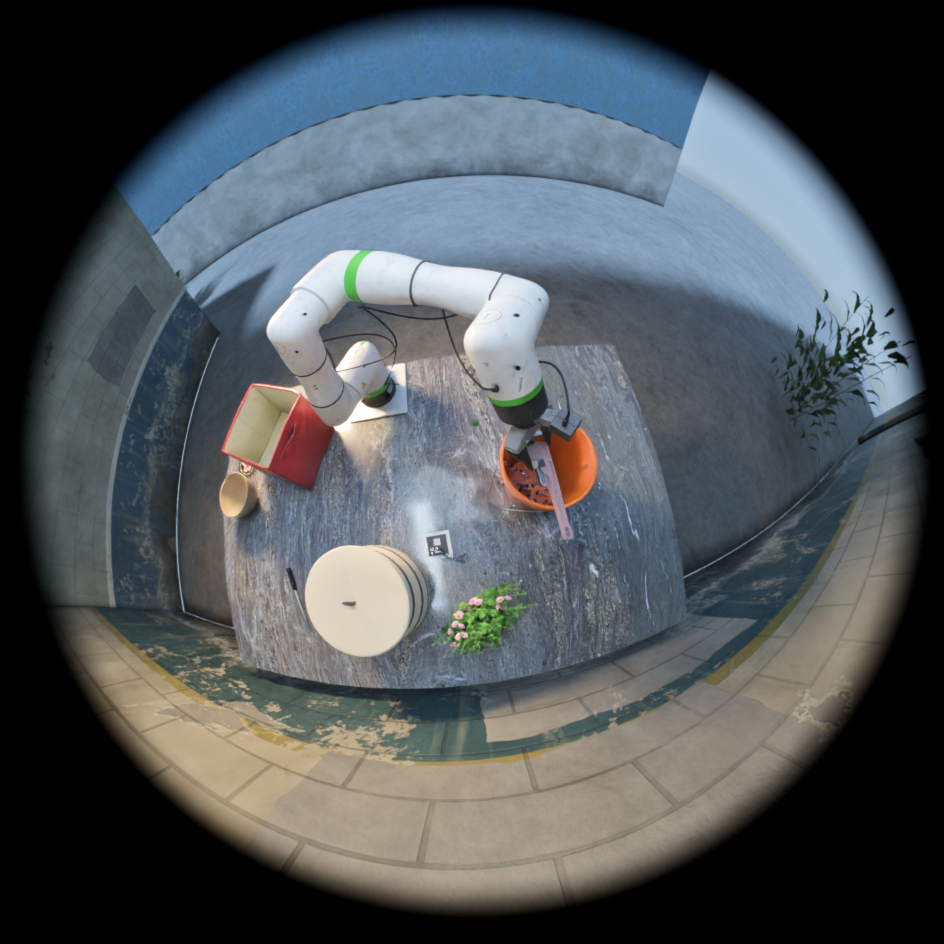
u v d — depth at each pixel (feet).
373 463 3.340
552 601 2.824
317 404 2.376
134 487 3.785
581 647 2.631
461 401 3.596
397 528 3.095
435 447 3.400
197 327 6.738
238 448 2.693
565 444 2.786
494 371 1.360
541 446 2.152
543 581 2.899
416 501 3.194
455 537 3.065
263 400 2.972
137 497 3.882
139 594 2.877
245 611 2.665
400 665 2.584
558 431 1.582
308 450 3.015
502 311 1.286
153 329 4.079
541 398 1.577
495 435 3.444
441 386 3.672
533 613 2.786
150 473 4.669
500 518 3.129
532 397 1.514
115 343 2.283
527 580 2.907
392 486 3.250
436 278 1.520
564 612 2.778
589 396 3.625
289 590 2.818
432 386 3.674
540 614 2.780
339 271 1.562
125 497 3.284
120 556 2.536
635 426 3.487
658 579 2.841
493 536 3.067
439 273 1.516
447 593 2.869
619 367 3.798
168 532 5.180
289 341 1.503
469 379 3.703
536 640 2.683
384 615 2.098
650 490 3.204
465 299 1.524
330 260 1.550
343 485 3.253
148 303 3.348
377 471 3.308
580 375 3.734
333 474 3.297
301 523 3.095
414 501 3.194
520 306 1.330
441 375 3.728
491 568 2.955
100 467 2.209
